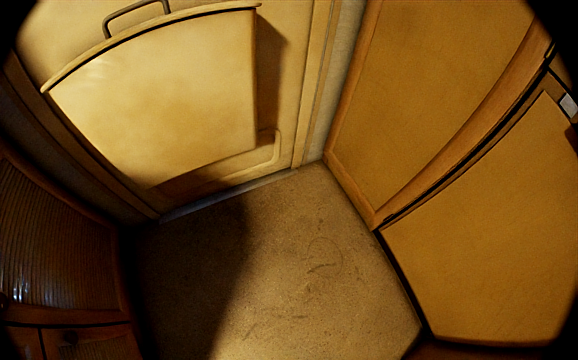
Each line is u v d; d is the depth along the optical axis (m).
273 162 0.671
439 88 0.225
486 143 0.177
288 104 0.471
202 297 0.494
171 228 0.603
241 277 0.540
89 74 0.113
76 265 0.245
